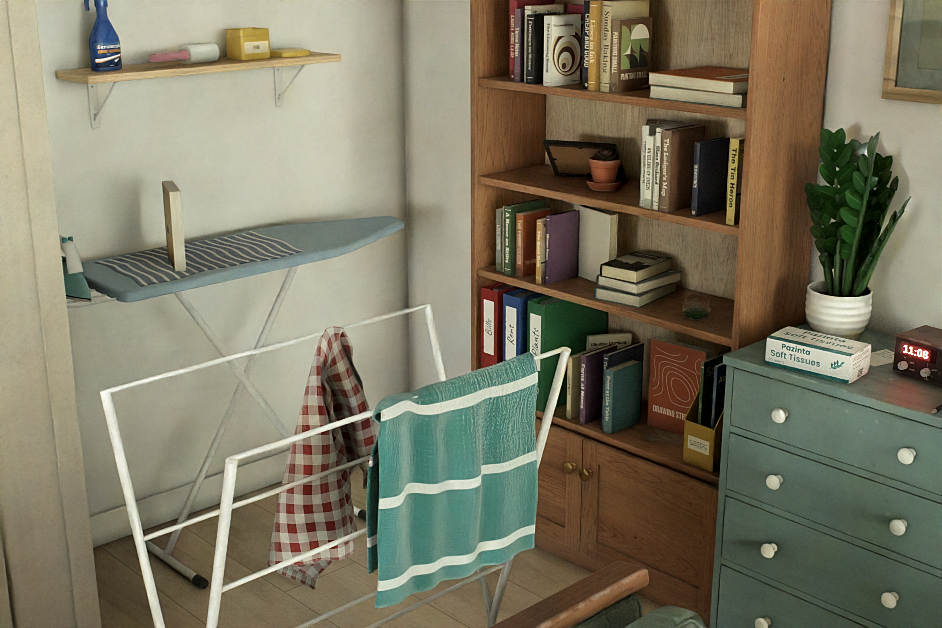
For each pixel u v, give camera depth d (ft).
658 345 10.596
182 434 12.148
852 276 9.079
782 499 8.921
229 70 10.908
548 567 11.331
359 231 11.778
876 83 9.170
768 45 8.794
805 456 8.703
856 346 8.534
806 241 9.746
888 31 8.943
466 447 5.482
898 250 9.324
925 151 8.998
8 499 8.957
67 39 10.452
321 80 12.381
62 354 8.979
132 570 11.278
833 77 9.421
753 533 9.184
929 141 8.959
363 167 13.002
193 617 10.501
